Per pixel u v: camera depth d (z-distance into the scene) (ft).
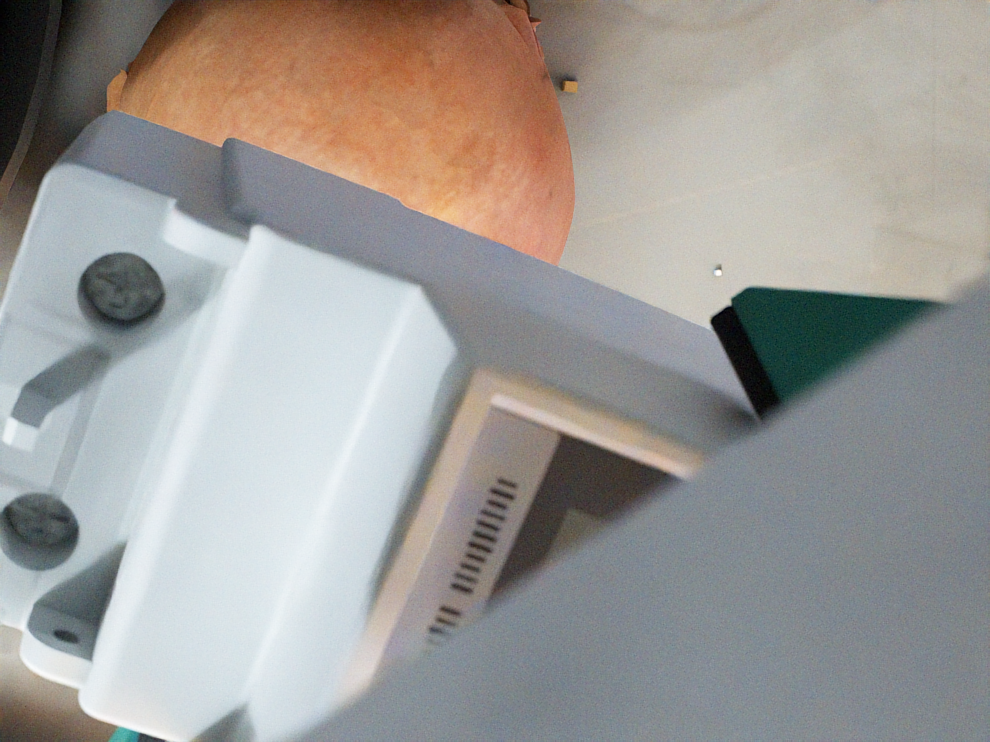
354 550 0.301
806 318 0.299
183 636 0.350
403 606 0.284
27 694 1.012
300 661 0.316
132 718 0.357
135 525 0.359
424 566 0.281
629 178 0.980
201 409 0.330
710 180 0.991
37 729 1.021
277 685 0.331
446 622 0.285
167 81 0.733
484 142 0.718
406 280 0.322
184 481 0.336
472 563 0.281
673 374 0.340
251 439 0.333
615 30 0.947
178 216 0.322
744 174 0.994
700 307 1.018
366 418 0.331
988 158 1.023
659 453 0.271
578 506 0.278
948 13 0.984
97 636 0.362
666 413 0.284
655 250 0.999
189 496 0.337
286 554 0.344
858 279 1.033
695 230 1.000
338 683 0.285
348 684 0.285
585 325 0.358
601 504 0.278
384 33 0.700
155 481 0.344
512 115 0.727
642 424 0.270
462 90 0.709
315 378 0.329
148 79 0.749
